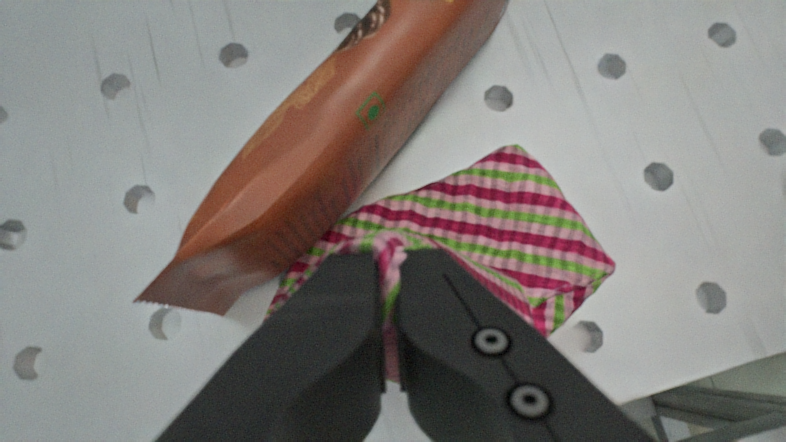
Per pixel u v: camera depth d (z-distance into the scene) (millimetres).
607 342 204
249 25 232
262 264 170
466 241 203
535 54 230
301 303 86
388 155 194
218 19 233
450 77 198
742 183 217
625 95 226
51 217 214
